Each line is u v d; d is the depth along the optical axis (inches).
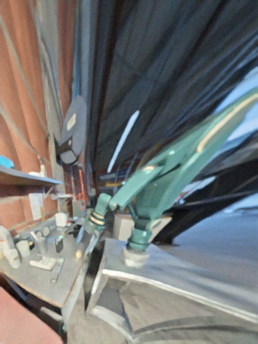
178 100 150.90
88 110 80.11
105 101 132.40
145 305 31.63
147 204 10.71
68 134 33.69
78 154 34.56
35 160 28.20
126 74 124.62
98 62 74.32
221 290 10.79
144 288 36.88
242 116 7.53
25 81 25.02
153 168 7.74
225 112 7.32
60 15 36.61
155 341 17.12
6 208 22.97
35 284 12.49
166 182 8.91
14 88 22.53
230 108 7.29
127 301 32.65
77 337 25.38
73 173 67.92
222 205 56.93
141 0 105.86
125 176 182.85
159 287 11.11
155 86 141.13
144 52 120.45
